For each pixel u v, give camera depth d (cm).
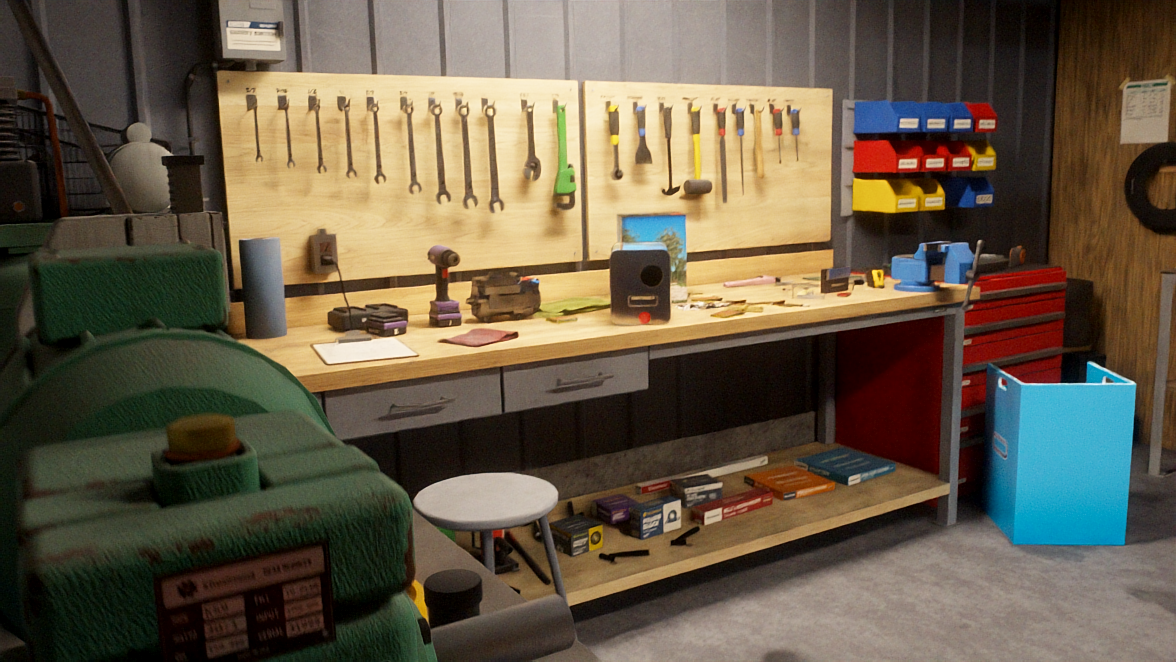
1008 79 448.5
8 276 198.7
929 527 351.9
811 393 404.0
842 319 308.8
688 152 351.9
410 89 293.9
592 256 335.9
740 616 286.0
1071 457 326.5
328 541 28.9
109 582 26.6
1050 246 477.2
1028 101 458.4
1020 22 447.9
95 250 50.9
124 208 118.1
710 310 297.5
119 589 26.8
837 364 408.9
